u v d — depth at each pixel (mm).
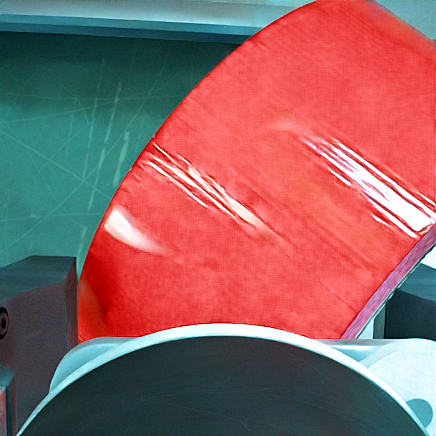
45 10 338
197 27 332
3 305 212
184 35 354
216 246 229
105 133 354
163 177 234
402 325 225
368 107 231
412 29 260
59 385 144
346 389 130
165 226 234
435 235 223
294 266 222
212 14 331
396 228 219
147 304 238
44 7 338
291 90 233
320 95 233
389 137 227
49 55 368
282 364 131
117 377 131
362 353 149
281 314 222
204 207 230
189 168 233
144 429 112
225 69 237
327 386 128
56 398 139
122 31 356
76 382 139
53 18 338
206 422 112
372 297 217
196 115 235
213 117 234
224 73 237
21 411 221
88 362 144
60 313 227
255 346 135
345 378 134
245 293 226
